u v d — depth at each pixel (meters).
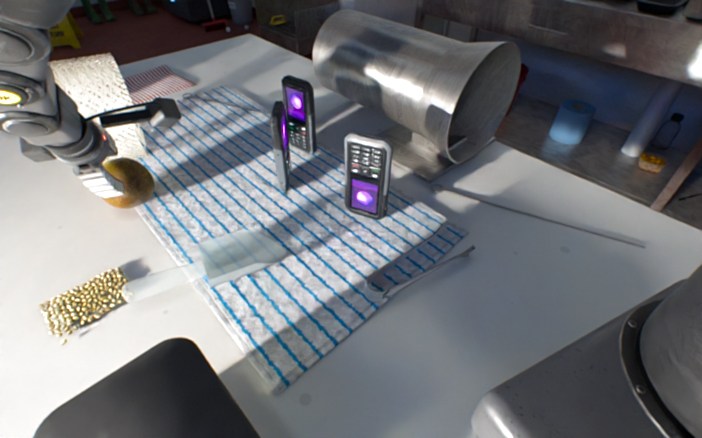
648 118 1.819
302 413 0.358
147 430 0.279
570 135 1.996
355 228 0.537
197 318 0.433
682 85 1.692
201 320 0.431
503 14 1.730
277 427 0.349
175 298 0.453
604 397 0.188
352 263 0.489
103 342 0.411
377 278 0.471
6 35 0.207
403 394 0.371
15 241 0.521
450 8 1.903
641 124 1.853
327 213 0.560
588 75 2.197
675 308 0.182
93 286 0.460
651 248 0.516
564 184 0.621
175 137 0.717
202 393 0.299
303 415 0.356
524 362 0.396
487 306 0.446
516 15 1.691
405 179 0.629
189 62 1.007
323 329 0.419
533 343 0.412
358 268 0.483
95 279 0.468
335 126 0.758
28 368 0.389
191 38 3.885
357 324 0.423
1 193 0.598
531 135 2.095
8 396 0.368
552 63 2.309
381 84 0.629
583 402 0.186
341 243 0.515
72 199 0.588
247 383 0.378
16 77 0.246
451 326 0.427
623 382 0.194
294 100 0.620
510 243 0.522
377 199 0.518
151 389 0.301
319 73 0.739
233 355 0.400
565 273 0.483
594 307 0.446
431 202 0.586
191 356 0.322
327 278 0.471
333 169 0.643
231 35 3.960
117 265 0.490
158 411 0.289
